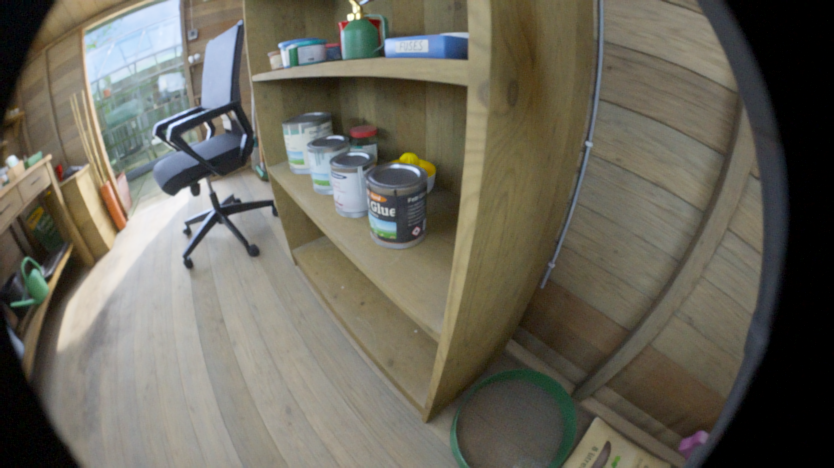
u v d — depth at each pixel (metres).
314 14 0.733
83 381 0.429
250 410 0.599
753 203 0.126
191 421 0.512
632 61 0.265
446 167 0.671
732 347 0.154
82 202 0.966
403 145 0.773
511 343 0.755
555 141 0.280
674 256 0.300
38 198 0.750
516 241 0.315
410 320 0.810
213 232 1.388
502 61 0.158
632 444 0.313
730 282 0.181
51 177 0.664
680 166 0.257
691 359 0.254
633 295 0.396
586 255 0.485
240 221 1.476
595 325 0.497
